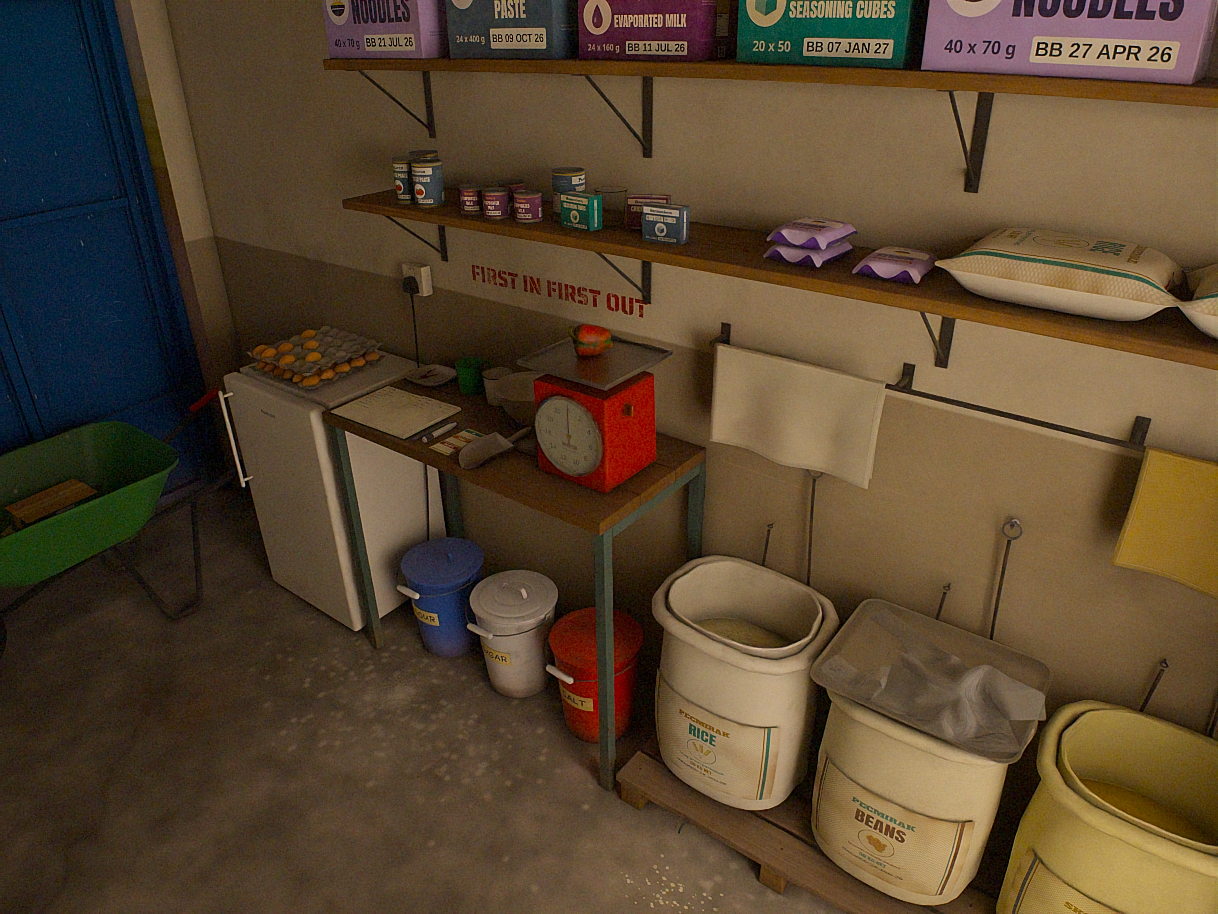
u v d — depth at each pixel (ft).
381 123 7.733
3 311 9.248
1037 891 5.061
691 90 5.720
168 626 9.250
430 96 7.206
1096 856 4.690
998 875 6.046
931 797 5.283
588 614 7.735
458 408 7.518
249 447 8.775
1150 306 3.841
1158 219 4.349
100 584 9.957
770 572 6.651
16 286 9.380
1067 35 3.589
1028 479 5.339
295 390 8.140
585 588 8.557
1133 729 5.211
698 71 4.695
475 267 7.713
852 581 6.500
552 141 6.615
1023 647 5.814
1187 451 4.694
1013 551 5.590
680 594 6.620
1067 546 5.346
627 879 6.457
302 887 6.409
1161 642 5.198
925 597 6.151
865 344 5.674
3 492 8.880
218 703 8.189
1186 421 4.639
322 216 8.844
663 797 6.760
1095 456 5.025
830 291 4.734
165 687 8.388
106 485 9.572
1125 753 5.323
